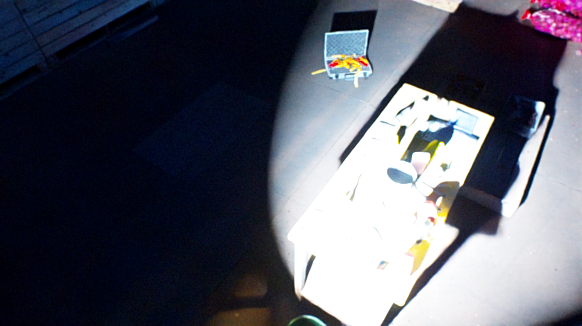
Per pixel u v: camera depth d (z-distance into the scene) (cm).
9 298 258.8
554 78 407.3
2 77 381.7
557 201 307.1
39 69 410.0
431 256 277.5
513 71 415.0
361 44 415.1
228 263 274.9
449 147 222.1
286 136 354.3
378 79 406.7
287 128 360.9
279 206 305.6
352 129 359.6
